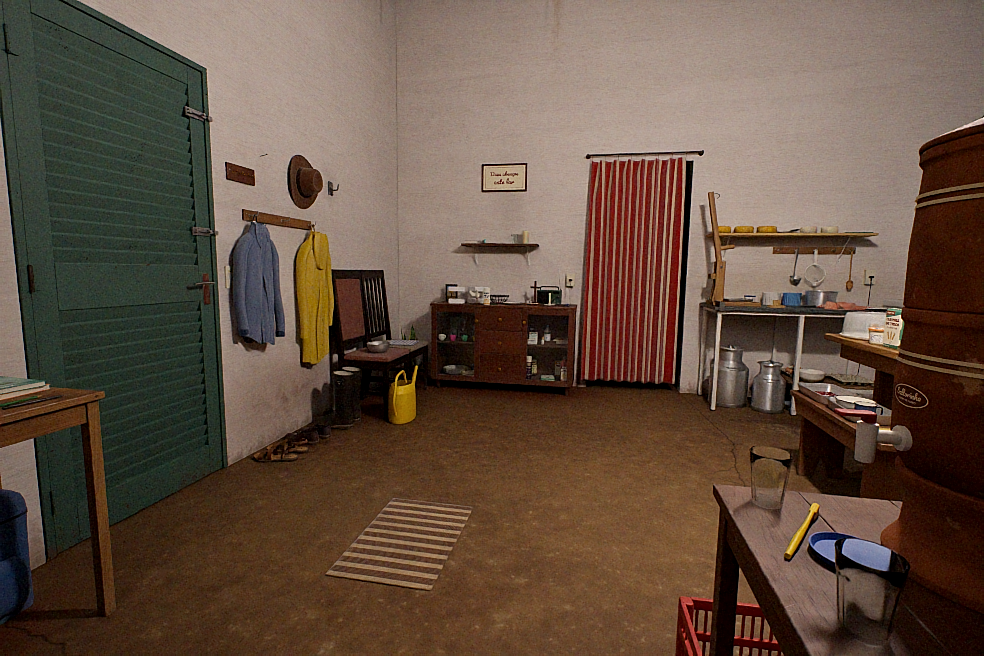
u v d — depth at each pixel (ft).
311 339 10.771
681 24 13.522
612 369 14.914
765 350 14.050
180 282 7.590
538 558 6.065
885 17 12.565
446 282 15.726
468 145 15.081
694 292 14.255
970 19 12.217
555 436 10.578
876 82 12.766
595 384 15.557
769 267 13.780
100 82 6.317
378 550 6.156
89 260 6.278
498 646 4.633
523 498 7.664
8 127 5.287
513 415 12.076
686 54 13.583
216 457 8.462
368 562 5.900
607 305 14.490
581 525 6.872
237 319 8.617
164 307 7.364
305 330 10.463
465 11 14.641
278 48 9.677
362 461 9.046
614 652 4.581
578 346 15.112
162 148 7.213
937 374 1.980
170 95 7.338
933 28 12.390
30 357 5.577
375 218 14.219
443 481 8.239
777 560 2.225
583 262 14.791
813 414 8.070
